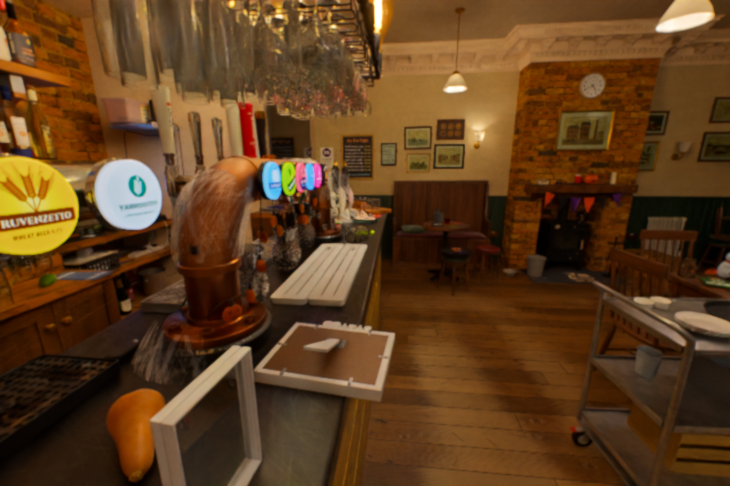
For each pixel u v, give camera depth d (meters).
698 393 1.335
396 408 1.946
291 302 0.867
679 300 1.495
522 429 1.787
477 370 2.305
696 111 4.182
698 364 1.357
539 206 4.323
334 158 4.816
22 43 1.424
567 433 1.758
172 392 0.533
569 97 3.965
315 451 0.421
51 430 0.457
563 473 1.530
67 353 0.647
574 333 2.808
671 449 1.325
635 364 1.477
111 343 0.683
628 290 3.769
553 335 2.776
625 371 1.480
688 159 4.326
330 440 0.438
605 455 1.469
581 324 2.967
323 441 0.436
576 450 1.653
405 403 1.987
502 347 2.596
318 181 1.221
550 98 3.996
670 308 1.417
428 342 2.675
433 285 3.957
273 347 0.665
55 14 2.255
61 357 0.589
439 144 4.592
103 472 0.393
